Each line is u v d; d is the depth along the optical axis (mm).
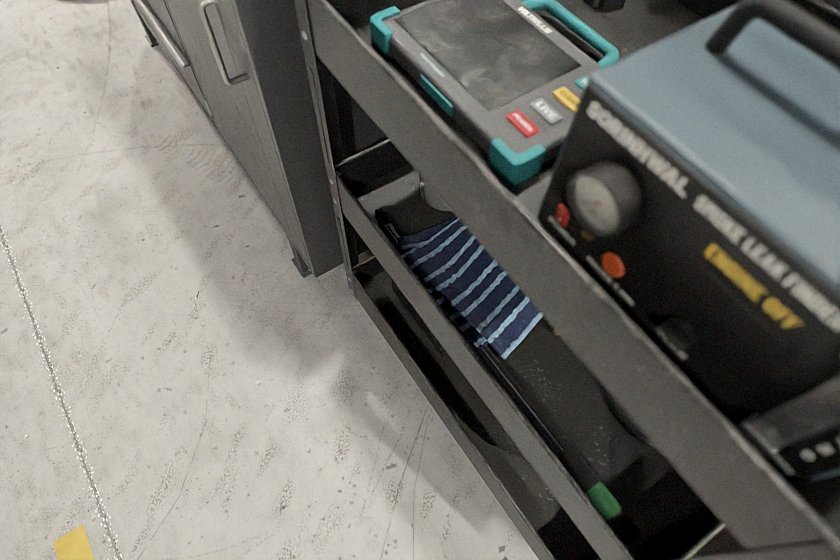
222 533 1113
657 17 703
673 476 726
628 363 409
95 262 1429
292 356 1307
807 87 382
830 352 321
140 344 1316
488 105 573
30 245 1452
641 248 415
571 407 771
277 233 1485
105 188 1553
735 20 373
